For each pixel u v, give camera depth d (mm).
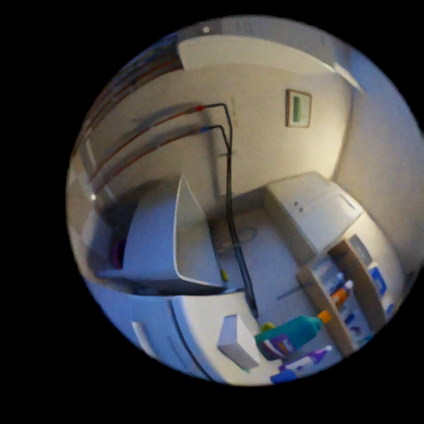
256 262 808
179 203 711
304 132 780
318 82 456
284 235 917
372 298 227
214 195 876
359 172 1010
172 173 616
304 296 566
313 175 1077
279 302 567
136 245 274
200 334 61
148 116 323
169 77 226
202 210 925
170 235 303
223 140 624
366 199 993
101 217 323
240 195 986
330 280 498
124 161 381
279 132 717
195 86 338
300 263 756
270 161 866
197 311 97
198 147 590
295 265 754
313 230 649
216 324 109
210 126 495
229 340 77
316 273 515
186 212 788
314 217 718
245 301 466
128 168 423
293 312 491
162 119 382
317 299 447
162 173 581
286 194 899
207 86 364
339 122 799
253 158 793
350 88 469
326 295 370
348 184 1250
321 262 729
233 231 1023
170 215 364
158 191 501
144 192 583
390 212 617
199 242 798
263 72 378
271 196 935
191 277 594
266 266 778
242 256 813
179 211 751
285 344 137
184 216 802
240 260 827
